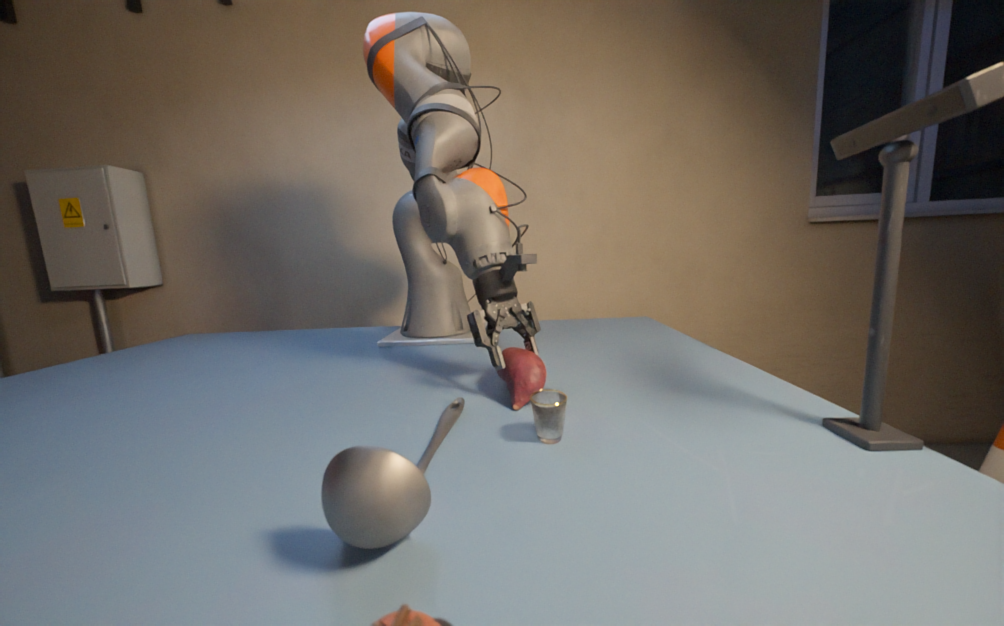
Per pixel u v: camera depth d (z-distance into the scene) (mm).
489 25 1509
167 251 1712
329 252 1678
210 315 1749
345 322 1723
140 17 1567
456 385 647
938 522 286
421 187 589
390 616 175
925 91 1570
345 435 478
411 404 571
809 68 1479
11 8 1576
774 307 1623
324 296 1709
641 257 1617
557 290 1656
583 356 789
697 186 1564
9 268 1760
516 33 1509
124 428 532
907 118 344
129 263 1587
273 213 1663
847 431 409
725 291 1622
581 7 1484
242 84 1588
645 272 1626
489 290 582
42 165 1680
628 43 1495
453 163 663
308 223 1663
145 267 1655
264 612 238
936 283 1577
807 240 1575
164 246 1709
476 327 560
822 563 255
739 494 329
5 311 1794
